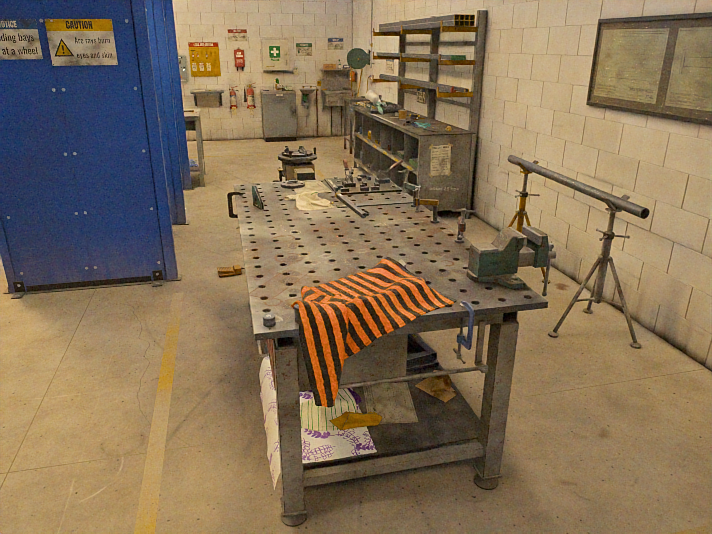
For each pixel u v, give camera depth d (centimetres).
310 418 233.0
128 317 364.2
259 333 168.2
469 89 573.3
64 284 404.7
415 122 591.0
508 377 205.8
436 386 250.9
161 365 309.7
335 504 216.1
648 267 346.2
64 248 396.2
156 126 380.5
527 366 310.3
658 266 337.9
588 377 300.0
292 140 1040.7
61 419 264.2
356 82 1037.0
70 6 344.2
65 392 284.9
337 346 172.9
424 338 339.8
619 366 310.3
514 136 492.9
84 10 346.8
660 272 336.7
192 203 628.0
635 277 358.4
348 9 1017.1
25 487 223.0
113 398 280.4
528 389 289.4
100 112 370.0
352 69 1025.1
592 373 303.6
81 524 205.9
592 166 391.4
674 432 256.8
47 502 215.7
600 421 264.5
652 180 336.8
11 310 372.8
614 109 360.2
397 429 228.0
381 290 196.2
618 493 221.5
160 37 490.1
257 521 208.1
